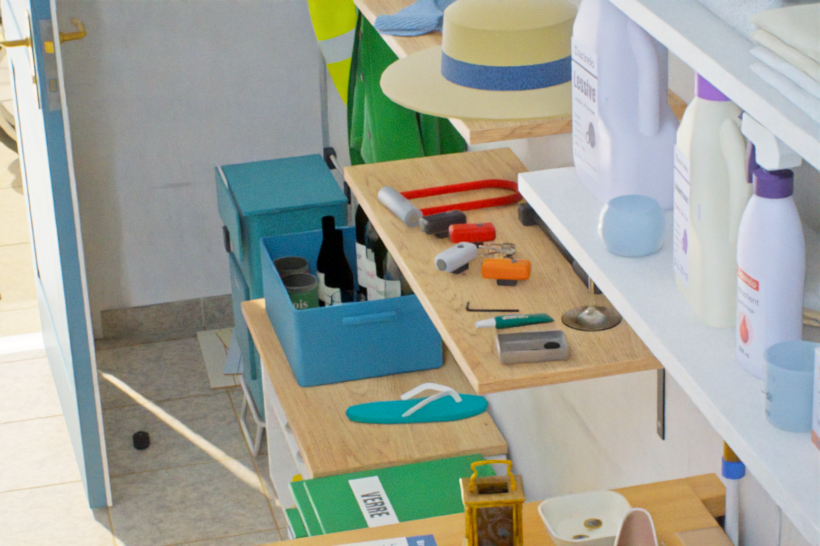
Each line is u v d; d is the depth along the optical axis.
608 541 2.477
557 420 3.388
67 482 4.581
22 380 5.061
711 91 1.988
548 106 2.567
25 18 4.171
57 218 4.163
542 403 3.467
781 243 1.852
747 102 1.694
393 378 3.942
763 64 1.706
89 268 5.186
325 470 3.623
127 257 5.199
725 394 1.892
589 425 3.206
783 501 1.733
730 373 1.930
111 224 5.156
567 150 3.124
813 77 1.593
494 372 2.679
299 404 3.860
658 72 2.238
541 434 3.501
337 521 3.459
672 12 1.893
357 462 3.644
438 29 2.882
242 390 4.960
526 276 2.913
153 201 5.158
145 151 5.104
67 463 4.660
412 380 3.931
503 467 3.717
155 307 5.255
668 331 2.020
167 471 4.606
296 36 5.081
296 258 4.208
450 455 3.668
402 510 3.483
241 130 5.141
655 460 2.902
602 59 2.269
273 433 4.402
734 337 2.001
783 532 2.450
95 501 4.424
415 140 3.654
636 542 2.463
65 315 4.262
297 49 5.094
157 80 5.042
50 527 4.400
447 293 2.914
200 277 5.265
